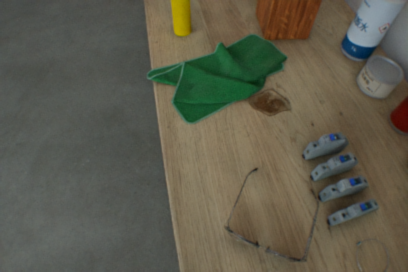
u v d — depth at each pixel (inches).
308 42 28.05
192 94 23.52
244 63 25.63
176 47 27.37
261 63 25.36
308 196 19.58
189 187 19.95
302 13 25.30
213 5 31.12
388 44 27.98
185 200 19.45
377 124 22.84
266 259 17.37
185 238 18.08
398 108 21.62
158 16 30.01
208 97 23.31
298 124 22.77
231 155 21.29
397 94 24.64
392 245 17.62
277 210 19.07
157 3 31.33
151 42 27.76
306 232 18.25
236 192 19.77
